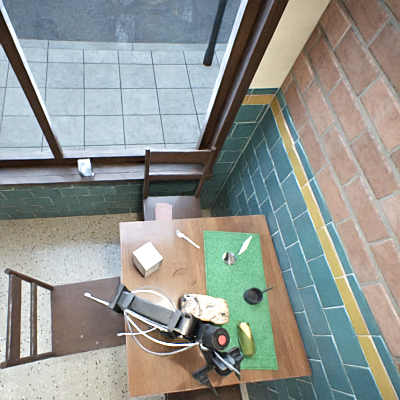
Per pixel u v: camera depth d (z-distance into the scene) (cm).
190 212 157.0
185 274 111.6
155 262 97.7
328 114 84.7
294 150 101.7
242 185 149.1
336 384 89.2
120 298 73.6
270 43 92.2
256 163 131.2
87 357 164.0
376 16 68.4
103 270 186.5
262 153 125.0
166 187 174.4
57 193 168.1
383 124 68.0
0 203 172.8
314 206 92.9
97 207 191.2
